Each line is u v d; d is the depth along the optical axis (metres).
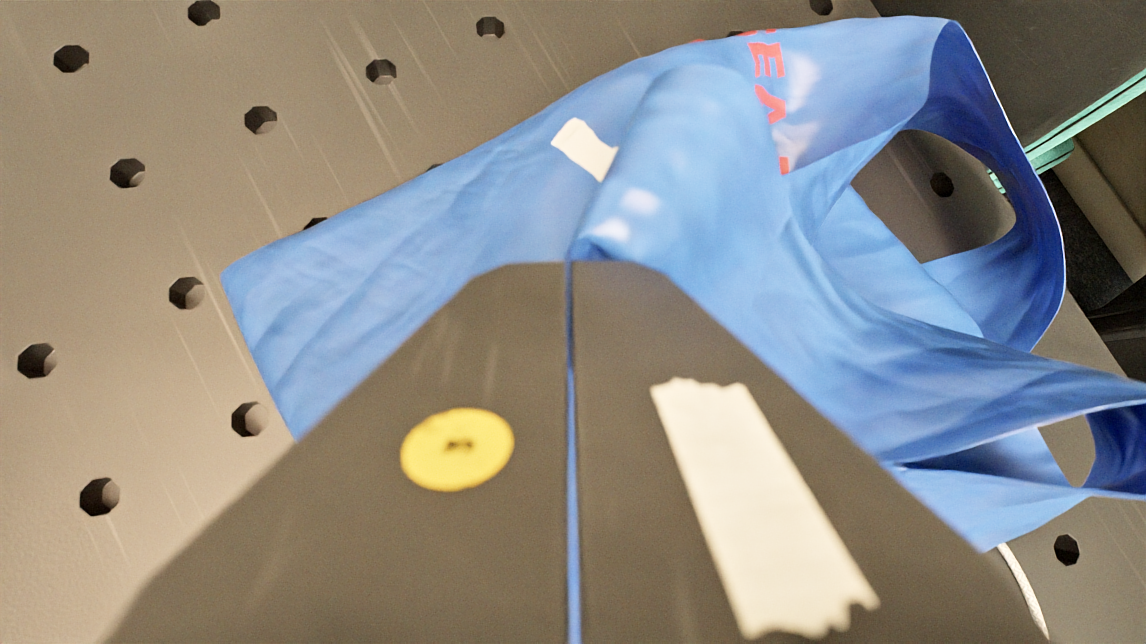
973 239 0.260
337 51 0.233
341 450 0.057
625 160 0.101
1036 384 0.125
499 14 0.247
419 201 0.181
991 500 0.154
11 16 0.216
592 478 0.053
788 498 0.051
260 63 0.227
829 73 0.221
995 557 0.230
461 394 0.064
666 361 0.069
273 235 0.214
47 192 0.205
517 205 0.156
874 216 0.238
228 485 0.195
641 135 0.104
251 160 0.218
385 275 0.174
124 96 0.216
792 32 0.224
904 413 0.132
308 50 0.231
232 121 0.220
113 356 0.198
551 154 0.160
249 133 0.220
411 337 0.075
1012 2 0.367
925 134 0.268
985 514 0.162
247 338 0.178
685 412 0.061
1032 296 0.225
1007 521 0.167
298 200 0.218
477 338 0.074
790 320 0.145
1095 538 0.239
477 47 0.242
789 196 0.174
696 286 0.124
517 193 0.159
